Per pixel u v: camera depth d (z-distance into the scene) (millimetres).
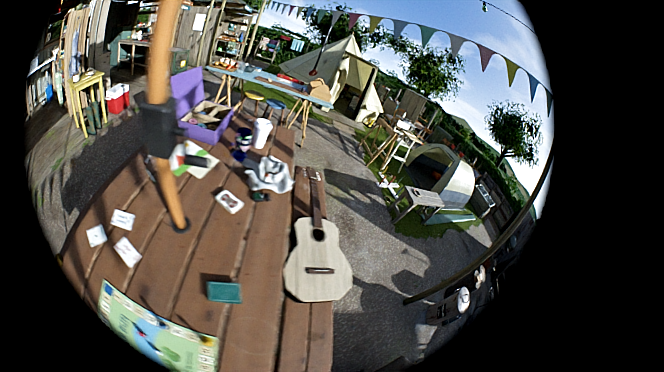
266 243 479
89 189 642
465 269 358
